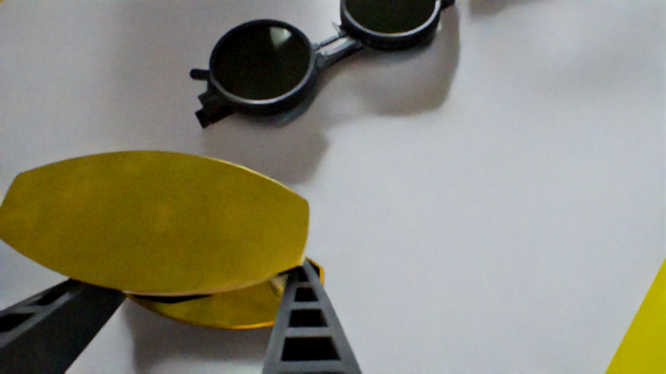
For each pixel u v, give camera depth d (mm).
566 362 182
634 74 234
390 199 212
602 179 212
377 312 192
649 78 233
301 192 215
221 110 230
